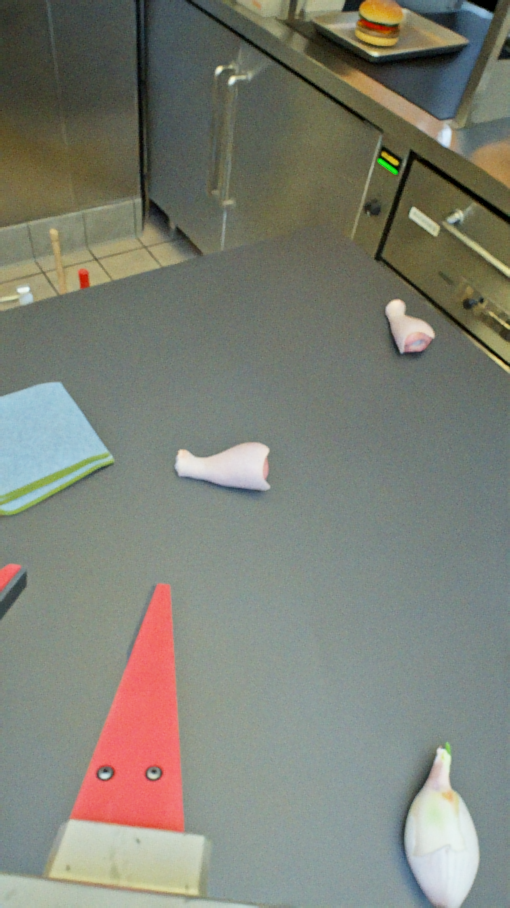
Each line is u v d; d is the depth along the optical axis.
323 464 0.756
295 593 0.640
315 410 0.814
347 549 0.682
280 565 0.658
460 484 0.765
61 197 2.032
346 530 0.699
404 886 0.487
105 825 0.097
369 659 0.604
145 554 0.646
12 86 1.702
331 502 0.721
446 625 0.639
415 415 0.833
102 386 0.791
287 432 0.782
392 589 0.658
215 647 0.592
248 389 0.823
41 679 0.552
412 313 0.982
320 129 1.316
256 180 1.590
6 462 0.681
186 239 2.344
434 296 1.214
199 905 0.077
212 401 0.800
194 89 1.672
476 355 0.935
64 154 1.931
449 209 1.103
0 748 0.512
